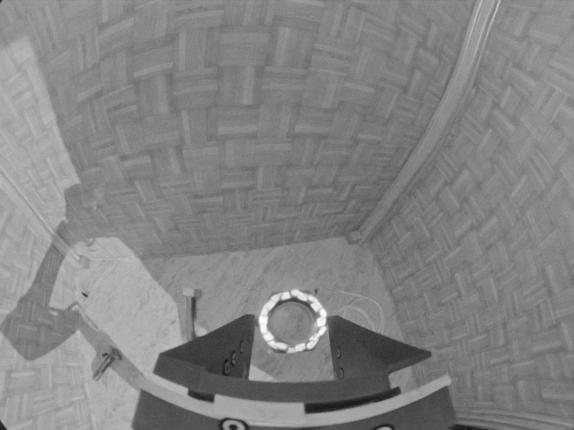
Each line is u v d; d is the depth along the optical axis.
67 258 0.250
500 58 0.077
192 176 0.254
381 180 0.368
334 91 0.203
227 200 0.312
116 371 0.191
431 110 0.242
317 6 0.112
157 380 0.229
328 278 0.456
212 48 0.132
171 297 0.360
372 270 0.485
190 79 0.152
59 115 0.081
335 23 0.131
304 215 0.402
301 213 0.393
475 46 0.100
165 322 0.323
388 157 0.318
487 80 0.127
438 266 0.303
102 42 0.060
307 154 0.277
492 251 0.184
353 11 0.117
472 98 0.176
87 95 0.096
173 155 0.218
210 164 0.248
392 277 0.436
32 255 0.105
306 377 0.310
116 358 0.200
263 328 0.115
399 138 0.285
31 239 0.109
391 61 0.172
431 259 0.321
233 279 0.417
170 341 0.300
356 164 0.316
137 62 0.108
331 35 0.144
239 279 0.420
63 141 0.110
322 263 0.477
